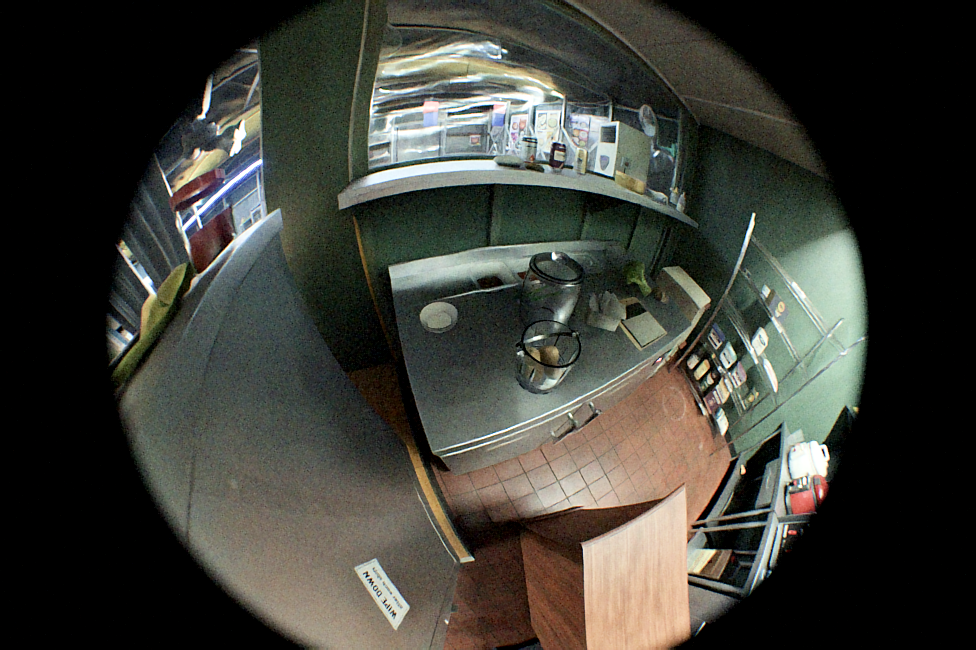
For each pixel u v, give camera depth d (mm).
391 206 758
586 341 720
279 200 430
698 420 1248
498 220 959
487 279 991
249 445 73
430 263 905
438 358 649
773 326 486
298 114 184
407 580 127
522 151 603
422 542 345
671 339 748
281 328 214
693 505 616
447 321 713
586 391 596
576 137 2183
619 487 1008
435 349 669
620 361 669
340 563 64
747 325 849
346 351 1126
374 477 367
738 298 936
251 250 125
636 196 708
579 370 643
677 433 1215
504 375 625
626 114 1156
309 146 345
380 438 565
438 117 3410
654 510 281
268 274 181
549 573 325
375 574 90
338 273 811
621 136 1077
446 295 829
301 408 216
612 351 696
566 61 597
